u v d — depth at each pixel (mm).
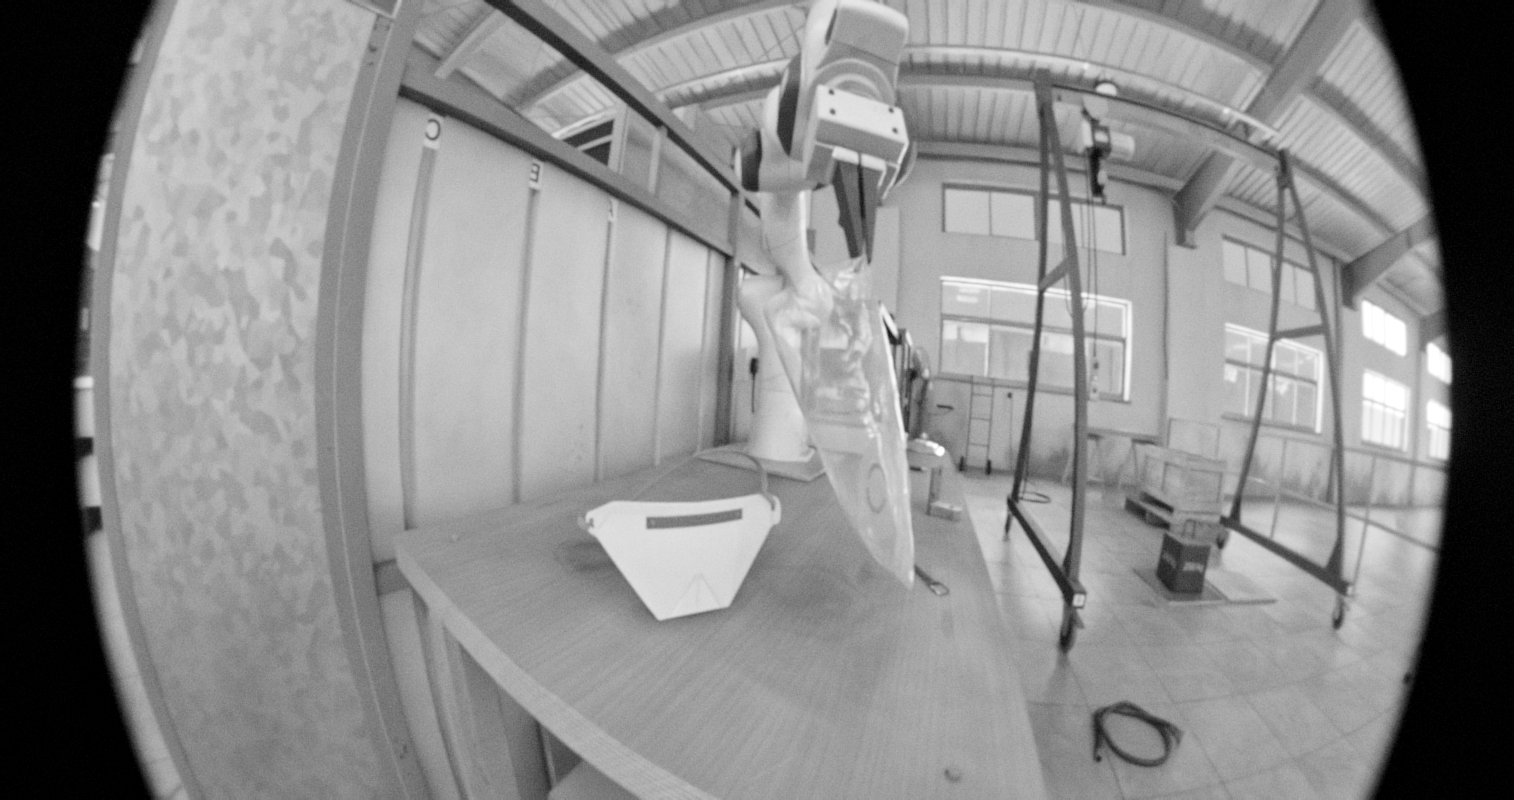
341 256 323
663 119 921
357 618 348
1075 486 1705
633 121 1009
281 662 224
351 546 351
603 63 707
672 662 299
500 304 619
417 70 371
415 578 341
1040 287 2579
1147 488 3485
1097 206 5371
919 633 357
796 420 1061
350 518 352
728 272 1368
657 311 1055
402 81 354
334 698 291
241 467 203
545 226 691
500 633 280
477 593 321
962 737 226
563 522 530
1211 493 2581
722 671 297
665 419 1128
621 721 229
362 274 355
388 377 434
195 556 126
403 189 418
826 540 584
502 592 336
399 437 459
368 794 301
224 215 155
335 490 333
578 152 702
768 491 807
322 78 239
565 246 745
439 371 518
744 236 1722
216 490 166
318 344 306
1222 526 2215
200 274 135
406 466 477
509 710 634
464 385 564
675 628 345
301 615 267
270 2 127
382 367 423
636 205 920
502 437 644
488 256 583
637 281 968
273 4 132
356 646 340
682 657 307
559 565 415
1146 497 3551
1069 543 1684
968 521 687
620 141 998
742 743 228
